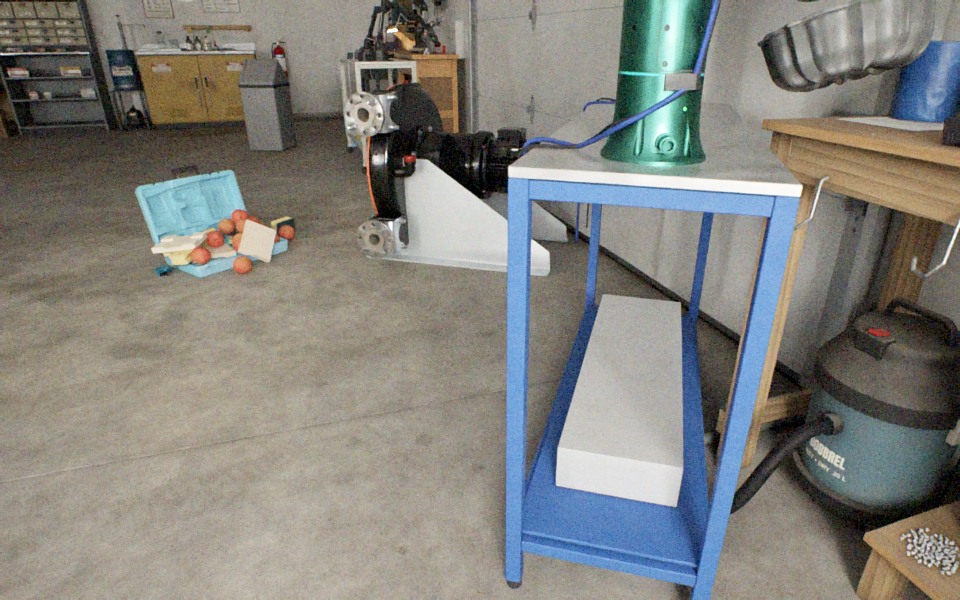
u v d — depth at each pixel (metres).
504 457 1.531
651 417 1.271
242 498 1.382
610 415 1.277
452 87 4.926
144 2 6.948
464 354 2.032
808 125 1.069
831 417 1.227
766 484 1.442
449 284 2.612
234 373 1.902
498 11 3.925
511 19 3.723
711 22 0.762
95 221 3.494
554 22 3.142
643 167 0.810
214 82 7.124
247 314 2.312
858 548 1.257
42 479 1.431
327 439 1.592
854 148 0.998
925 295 1.467
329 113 8.156
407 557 1.230
